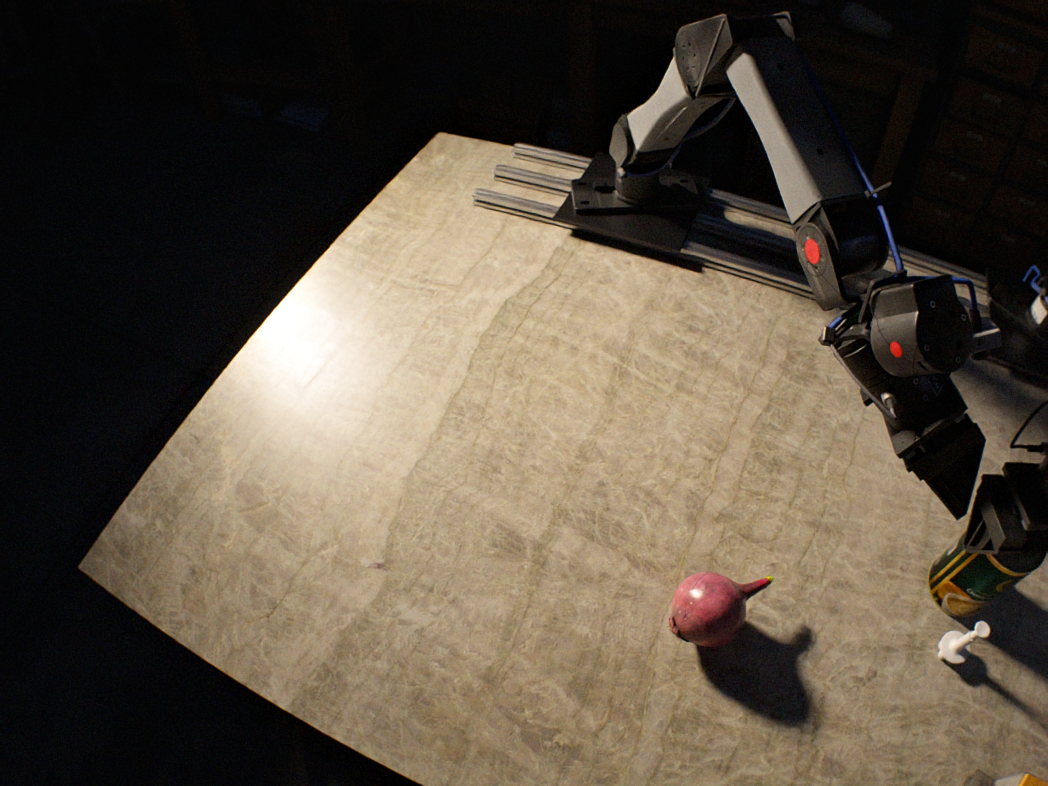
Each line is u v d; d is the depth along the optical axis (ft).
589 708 1.958
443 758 1.871
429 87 8.410
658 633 2.097
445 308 2.982
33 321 6.752
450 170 3.616
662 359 2.773
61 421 5.851
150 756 4.007
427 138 8.382
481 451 2.536
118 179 8.421
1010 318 2.746
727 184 7.640
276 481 2.474
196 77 8.584
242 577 2.237
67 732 4.049
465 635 2.114
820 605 2.117
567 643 2.089
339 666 2.049
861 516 2.307
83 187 8.406
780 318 2.895
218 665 2.038
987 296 2.864
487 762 1.863
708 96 2.226
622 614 2.142
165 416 5.860
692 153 7.943
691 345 2.814
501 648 2.085
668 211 3.214
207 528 2.354
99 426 5.803
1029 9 4.377
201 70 8.524
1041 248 5.859
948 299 1.474
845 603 2.113
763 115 1.822
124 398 6.001
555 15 5.733
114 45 9.214
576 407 2.643
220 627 2.121
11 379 6.218
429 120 8.120
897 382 1.713
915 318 1.460
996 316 2.770
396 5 8.295
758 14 4.995
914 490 2.356
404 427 2.610
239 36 8.395
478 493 2.429
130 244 7.462
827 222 1.698
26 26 10.580
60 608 4.675
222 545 2.312
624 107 8.603
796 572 2.195
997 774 1.686
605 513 2.367
